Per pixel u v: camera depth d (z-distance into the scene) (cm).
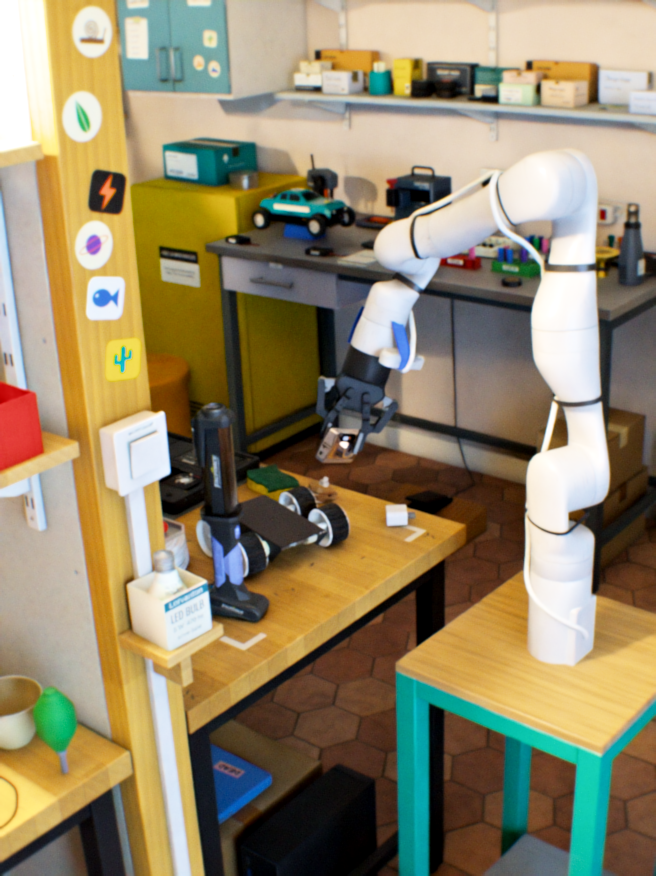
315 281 370.1
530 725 167.2
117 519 146.6
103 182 133.1
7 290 139.7
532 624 179.4
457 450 431.7
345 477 429.6
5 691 162.4
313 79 395.6
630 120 322.9
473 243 172.6
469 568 364.3
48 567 155.9
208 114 455.9
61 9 123.0
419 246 177.9
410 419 434.0
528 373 402.8
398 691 183.1
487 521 392.9
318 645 186.7
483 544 378.2
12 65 127.4
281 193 390.5
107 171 133.2
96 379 139.0
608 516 353.8
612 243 349.8
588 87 345.7
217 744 242.4
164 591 147.0
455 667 179.3
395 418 438.3
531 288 327.1
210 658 177.9
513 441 410.2
